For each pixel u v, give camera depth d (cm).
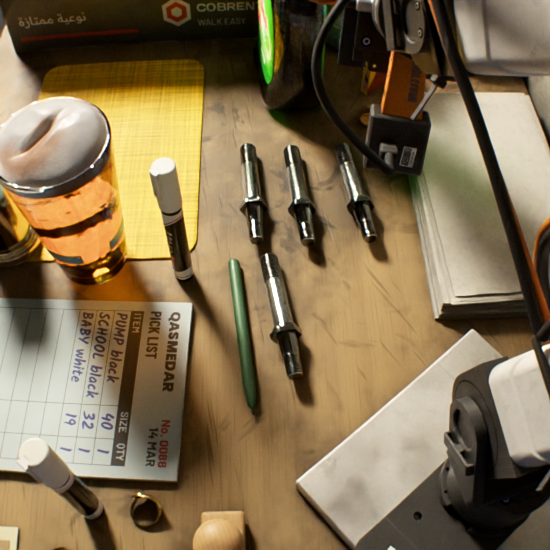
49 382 50.1
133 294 55.2
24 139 43.7
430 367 50.4
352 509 44.5
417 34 31.3
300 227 57.1
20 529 44.4
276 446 48.3
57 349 51.6
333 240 58.3
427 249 56.9
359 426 49.2
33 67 71.0
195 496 46.2
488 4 25.9
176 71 70.0
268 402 50.2
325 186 61.7
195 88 68.5
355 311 54.5
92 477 46.4
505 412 31.8
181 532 44.7
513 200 58.2
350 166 60.8
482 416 34.5
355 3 45.4
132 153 63.5
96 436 47.8
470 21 27.1
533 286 28.6
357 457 46.5
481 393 34.3
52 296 54.9
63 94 68.1
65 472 36.6
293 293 55.4
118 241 52.6
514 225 28.4
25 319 53.0
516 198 58.4
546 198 58.5
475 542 42.2
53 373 50.5
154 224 58.8
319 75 40.8
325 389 50.8
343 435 48.8
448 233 56.2
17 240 55.2
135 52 72.2
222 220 59.4
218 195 60.9
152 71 70.0
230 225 59.1
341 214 59.9
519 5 24.2
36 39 71.1
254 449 48.1
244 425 49.1
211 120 66.2
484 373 33.5
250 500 46.1
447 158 60.8
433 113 64.1
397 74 43.2
